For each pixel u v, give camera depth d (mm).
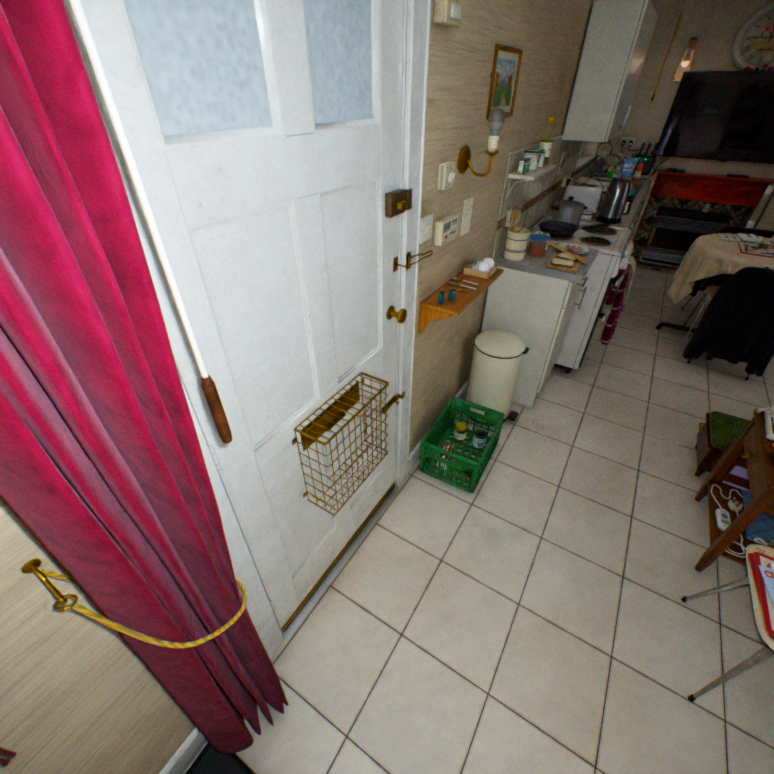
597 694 1377
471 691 1381
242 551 1094
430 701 1358
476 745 1267
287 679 1405
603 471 2185
